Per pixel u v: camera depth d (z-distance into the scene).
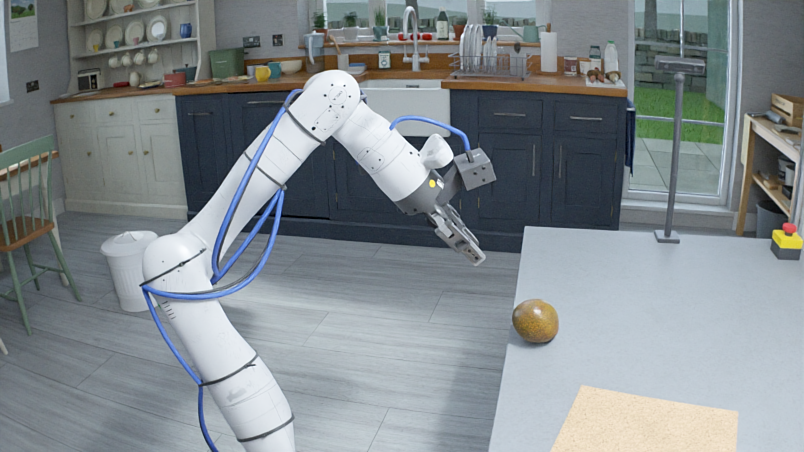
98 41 4.099
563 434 0.767
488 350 2.334
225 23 3.851
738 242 1.370
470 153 0.851
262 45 3.841
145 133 3.792
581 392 0.856
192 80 3.817
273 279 3.005
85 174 4.084
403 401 2.040
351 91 0.775
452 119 3.089
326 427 1.907
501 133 3.051
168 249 0.738
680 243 1.382
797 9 2.832
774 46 2.967
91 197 4.130
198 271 0.749
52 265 3.201
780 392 0.785
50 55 3.851
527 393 0.869
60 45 3.940
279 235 3.583
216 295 0.749
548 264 1.304
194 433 1.850
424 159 0.843
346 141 0.835
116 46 3.941
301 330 2.521
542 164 3.046
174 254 0.738
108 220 3.959
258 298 2.808
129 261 2.565
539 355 0.966
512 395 0.867
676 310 1.073
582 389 0.862
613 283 1.200
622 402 0.821
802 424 0.700
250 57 3.892
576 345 0.987
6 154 2.168
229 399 0.755
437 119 3.093
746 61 3.059
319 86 0.765
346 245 3.406
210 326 0.750
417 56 3.502
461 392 2.078
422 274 3.019
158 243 0.738
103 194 4.083
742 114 3.178
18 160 2.241
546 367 0.931
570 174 3.033
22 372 2.106
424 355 2.319
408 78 3.476
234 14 3.811
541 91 2.894
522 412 0.826
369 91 3.133
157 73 4.083
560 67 3.391
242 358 0.766
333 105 0.771
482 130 3.068
